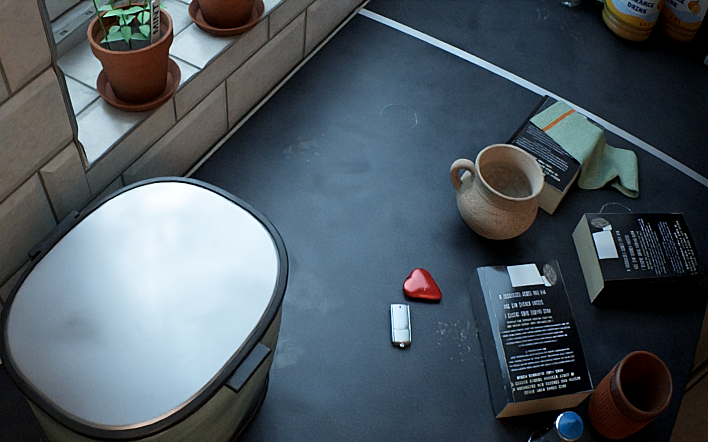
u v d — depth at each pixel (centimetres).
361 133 92.2
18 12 51.9
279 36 92.0
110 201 58.0
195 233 55.3
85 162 69.4
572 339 64.6
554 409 64.1
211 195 57.8
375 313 74.4
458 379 68.2
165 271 53.1
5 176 60.2
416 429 65.1
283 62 96.6
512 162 76.6
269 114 95.6
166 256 54.0
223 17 81.0
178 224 56.0
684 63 100.3
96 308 51.3
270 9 85.9
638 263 69.9
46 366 48.3
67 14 81.8
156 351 48.7
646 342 67.9
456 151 89.2
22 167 61.6
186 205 57.2
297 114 95.3
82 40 84.5
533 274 70.4
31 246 68.4
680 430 120.4
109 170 73.7
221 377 47.2
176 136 82.0
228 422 51.8
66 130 64.4
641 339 68.2
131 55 67.5
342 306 75.3
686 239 71.0
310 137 92.3
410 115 94.0
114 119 74.3
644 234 72.2
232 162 90.2
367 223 82.4
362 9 110.8
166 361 48.1
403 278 77.0
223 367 47.7
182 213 56.7
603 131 90.2
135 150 76.0
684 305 70.2
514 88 96.9
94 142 72.2
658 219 73.4
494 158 76.8
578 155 80.7
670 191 82.0
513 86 97.2
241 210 56.6
